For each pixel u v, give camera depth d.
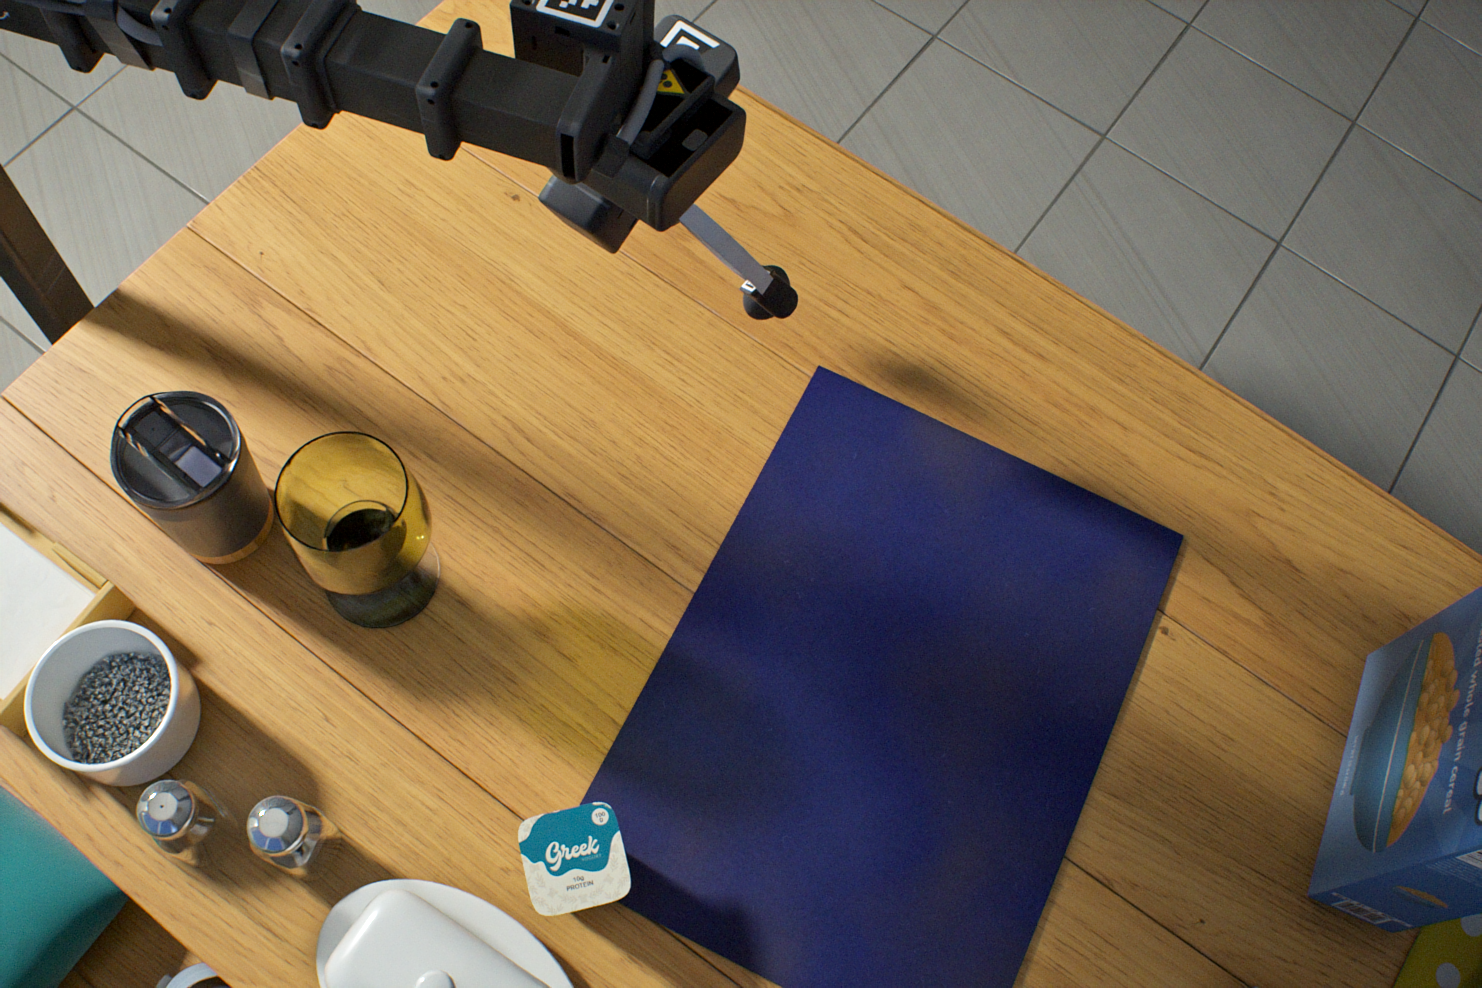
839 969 0.831
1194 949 0.851
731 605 0.930
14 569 0.875
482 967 0.757
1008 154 2.076
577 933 0.832
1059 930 0.851
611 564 0.940
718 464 0.978
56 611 0.864
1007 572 0.954
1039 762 0.896
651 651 0.915
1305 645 0.947
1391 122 2.168
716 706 0.898
